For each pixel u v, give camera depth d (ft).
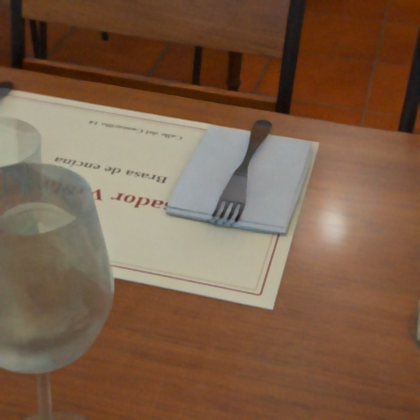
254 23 3.276
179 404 1.903
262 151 2.732
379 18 9.912
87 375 1.960
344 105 8.195
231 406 1.905
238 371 1.991
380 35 9.534
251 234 2.414
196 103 3.028
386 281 2.282
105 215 2.454
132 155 2.722
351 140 2.870
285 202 2.513
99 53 8.845
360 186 2.646
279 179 2.608
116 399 1.907
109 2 3.375
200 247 2.354
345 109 8.132
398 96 8.389
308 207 2.541
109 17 3.398
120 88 3.090
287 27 3.258
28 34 9.110
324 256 2.355
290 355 2.041
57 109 2.935
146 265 2.280
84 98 3.015
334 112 8.075
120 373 1.969
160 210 2.487
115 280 2.230
